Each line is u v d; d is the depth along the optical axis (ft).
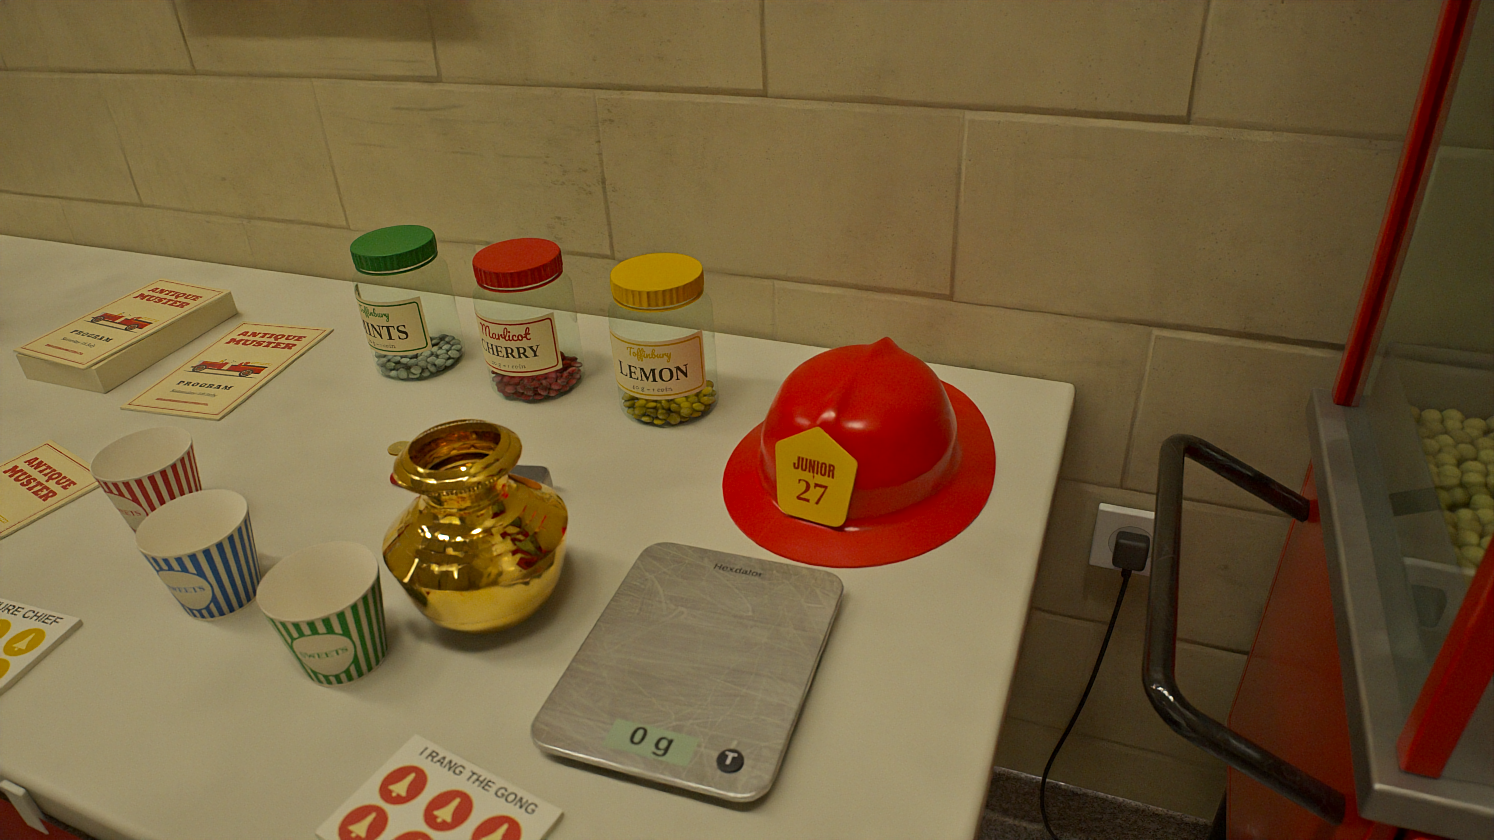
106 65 4.362
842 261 3.515
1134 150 2.953
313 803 2.073
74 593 2.686
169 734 2.246
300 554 2.402
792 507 2.740
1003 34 2.922
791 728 2.126
